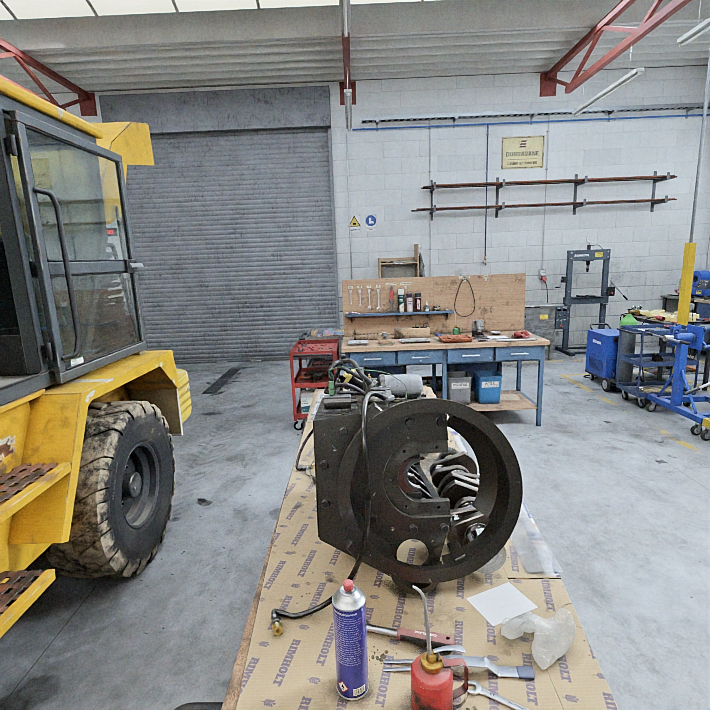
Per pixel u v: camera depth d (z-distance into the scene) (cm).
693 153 770.4
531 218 792.3
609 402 538.0
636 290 816.6
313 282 809.9
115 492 238.0
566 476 365.9
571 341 835.5
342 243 801.9
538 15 588.1
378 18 589.4
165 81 740.2
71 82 708.4
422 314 513.7
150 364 283.1
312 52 656.9
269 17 589.6
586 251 769.8
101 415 251.9
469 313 513.3
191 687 195.8
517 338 469.4
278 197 783.6
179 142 767.8
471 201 787.0
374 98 754.9
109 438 237.2
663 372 577.1
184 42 596.3
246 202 784.4
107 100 738.0
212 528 313.0
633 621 221.3
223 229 793.9
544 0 584.7
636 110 748.4
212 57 658.9
